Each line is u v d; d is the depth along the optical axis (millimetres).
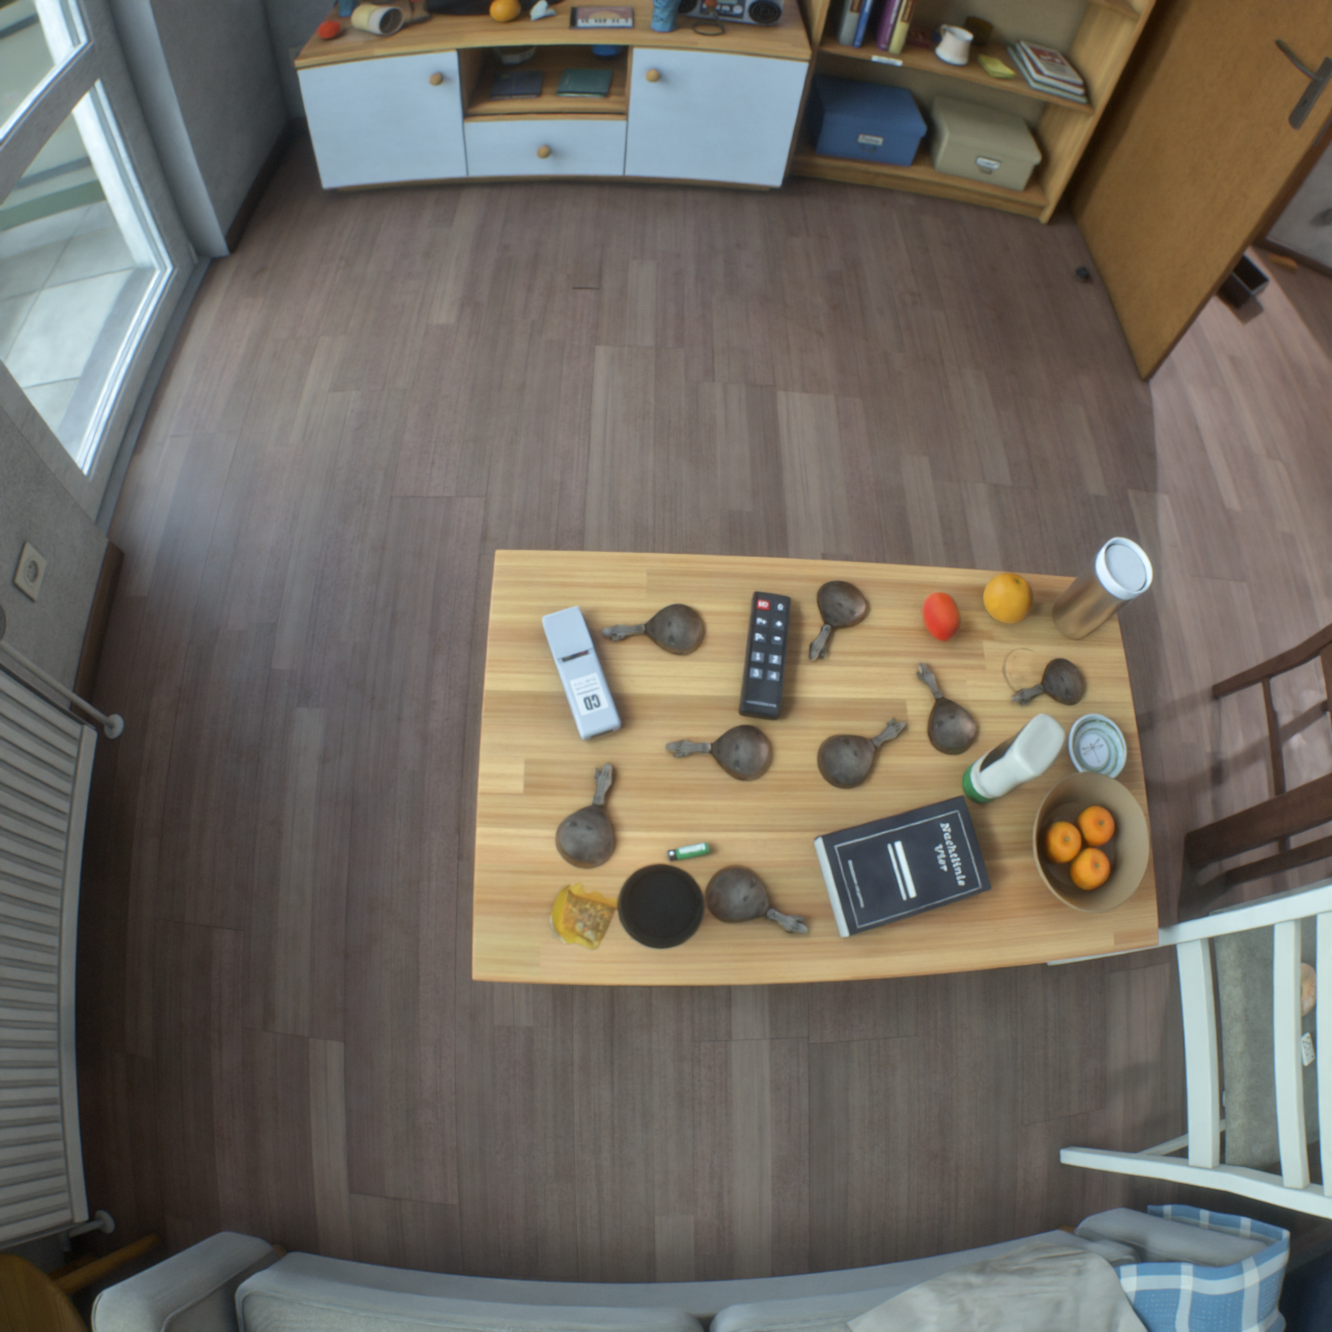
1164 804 1564
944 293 1984
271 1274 836
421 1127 1246
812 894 1031
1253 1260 725
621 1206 1232
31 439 1239
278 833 1391
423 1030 1306
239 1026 1264
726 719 1098
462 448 1688
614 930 995
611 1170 1254
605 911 997
